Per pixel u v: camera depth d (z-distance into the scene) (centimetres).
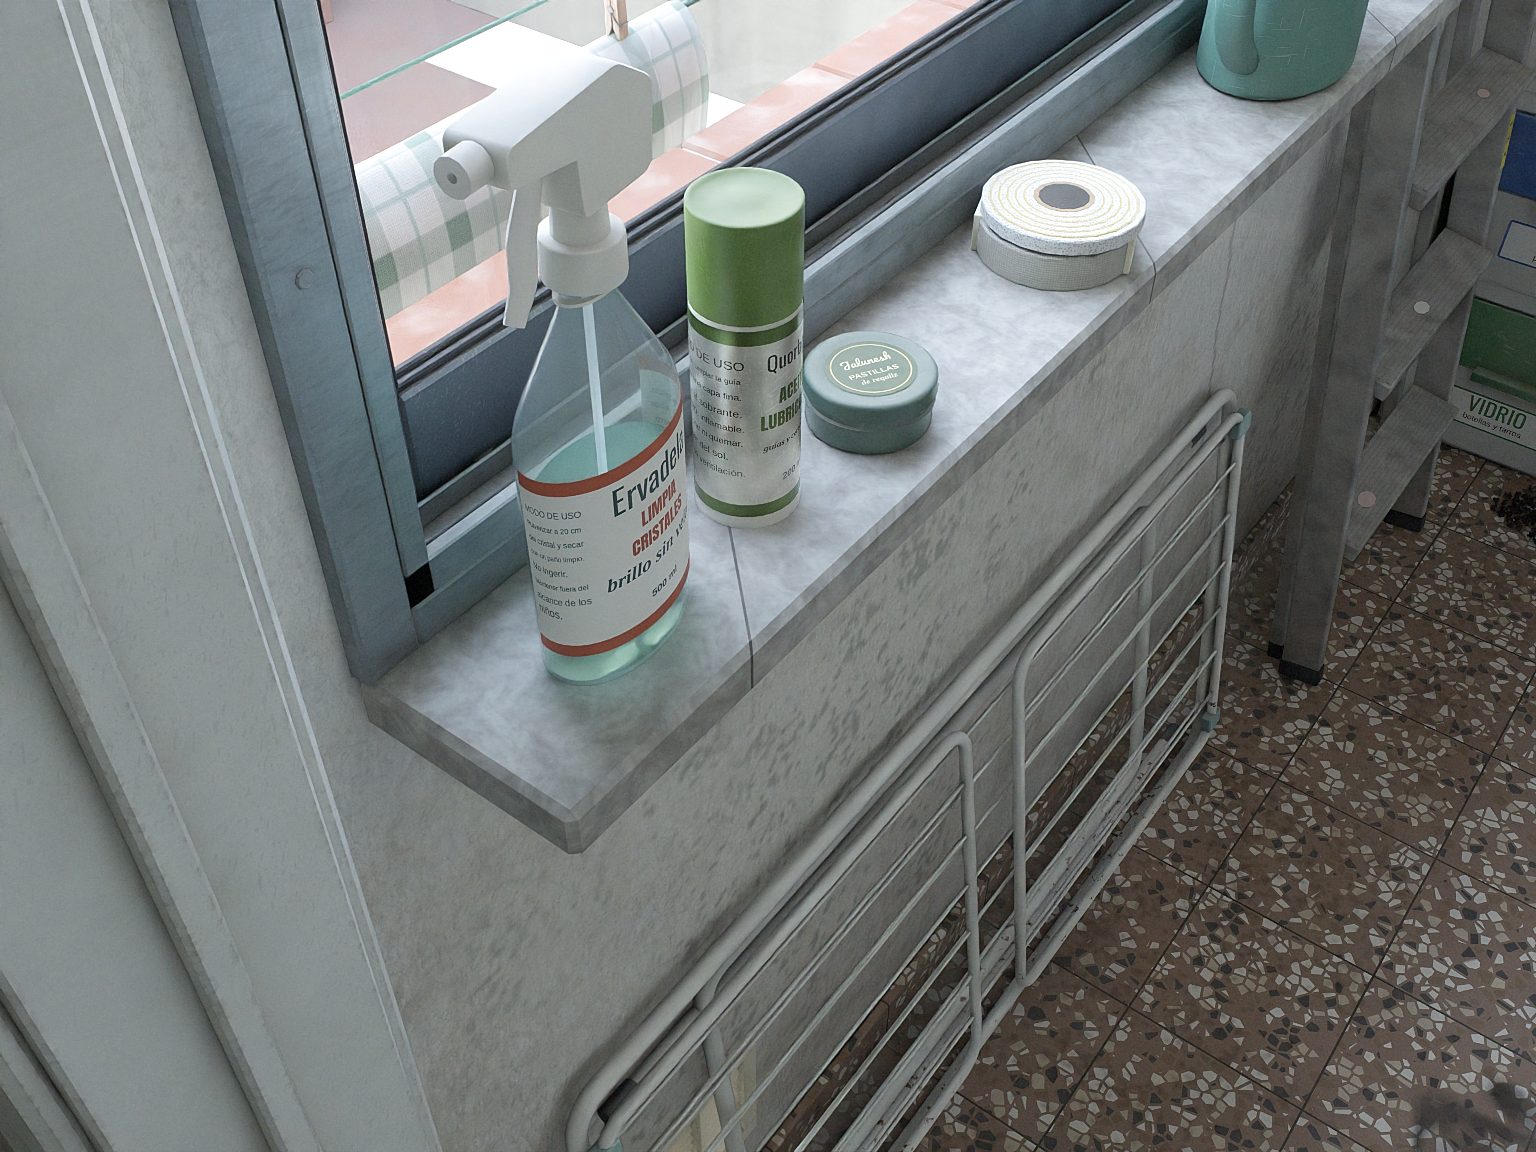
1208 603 180.6
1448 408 207.9
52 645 36.1
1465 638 208.9
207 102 48.3
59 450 35.2
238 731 44.1
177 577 39.8
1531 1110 158.8
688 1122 125.2
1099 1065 162.5
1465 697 201.0
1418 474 217.9
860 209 91.0
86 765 39.9
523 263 52.5
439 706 66.0
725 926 115.5
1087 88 101.6
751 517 74.0
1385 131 154.8
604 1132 103.7
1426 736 196.0
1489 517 227.3
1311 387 179.2
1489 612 212.6
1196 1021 166.3
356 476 60.2
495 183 48.8
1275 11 102.9
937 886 159.1
